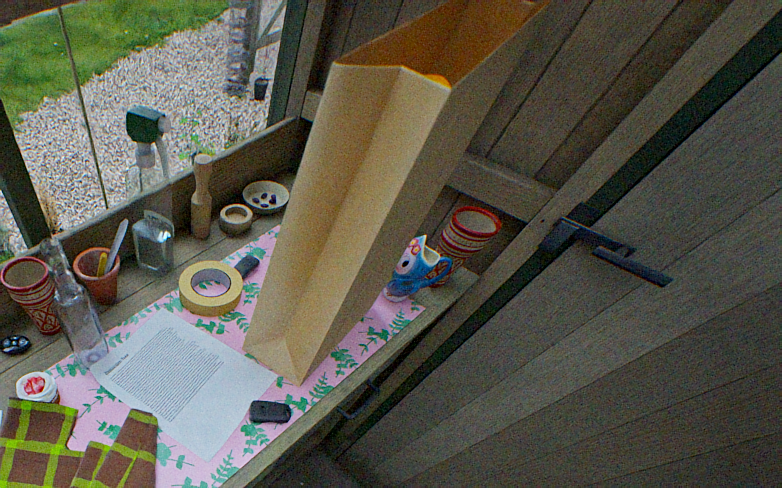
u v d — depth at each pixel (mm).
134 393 567
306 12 643
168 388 570
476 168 592
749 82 382
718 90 397
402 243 472
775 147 391
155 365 591
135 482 473
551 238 553
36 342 624
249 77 2955
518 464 843
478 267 695
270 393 562
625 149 467
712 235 455
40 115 2828
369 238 344
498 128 564
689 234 468
